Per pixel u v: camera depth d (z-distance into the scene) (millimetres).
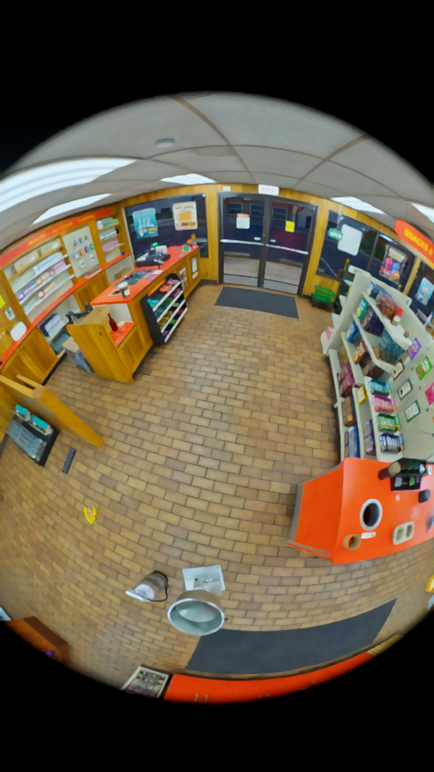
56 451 1782
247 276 3560
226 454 1790
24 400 1462
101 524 1378
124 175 755
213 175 1315
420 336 913
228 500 1546
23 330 1773
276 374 2317
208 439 1882
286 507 1472
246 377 2300
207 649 592
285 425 1932
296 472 1649
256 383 2246
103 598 894
